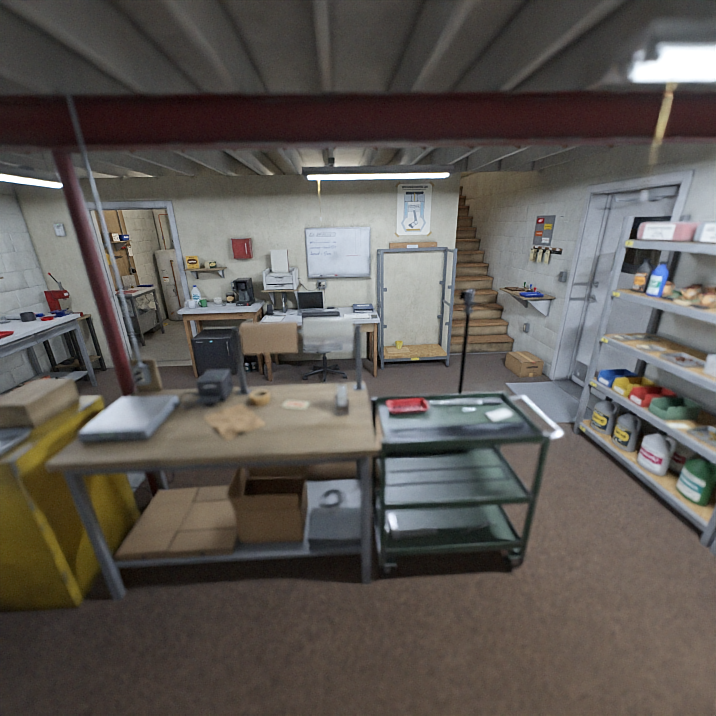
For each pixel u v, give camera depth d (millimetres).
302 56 1749
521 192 4662
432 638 1588
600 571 1874
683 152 2486
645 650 1527
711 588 1776
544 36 1243
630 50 907
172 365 4821
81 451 1517
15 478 1452
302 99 1627
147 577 1896
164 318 7271
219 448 1516
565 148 2965
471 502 1667
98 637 1621
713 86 1801
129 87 2083
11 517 1524
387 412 1835
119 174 3927
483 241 5927
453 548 1772
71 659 1540
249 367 4516
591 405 3542
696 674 1443
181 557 1779
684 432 2141
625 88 1863
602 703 1363
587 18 1041
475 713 1343
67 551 1698
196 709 1371
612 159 3121
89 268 1819
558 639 1574
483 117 1692
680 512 2142
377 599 1759
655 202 2940
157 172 3978
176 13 973
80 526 1786
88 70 1742
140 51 1485
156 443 1562
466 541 1837
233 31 1472
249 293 4347
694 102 1715
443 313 4676
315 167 2806
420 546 1814
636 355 2417
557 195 3912
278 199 4143
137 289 5709
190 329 4238
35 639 1619
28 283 4107
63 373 4121
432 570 1899
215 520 1948
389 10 1388
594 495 2390
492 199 5529
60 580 1673
